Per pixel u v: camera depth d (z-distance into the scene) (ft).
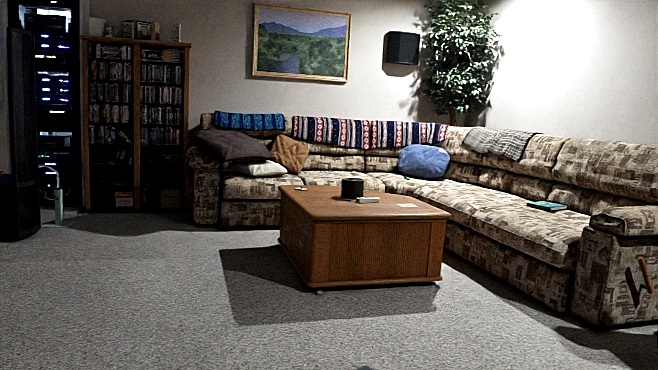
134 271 9.642
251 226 13.512
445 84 16.782
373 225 9.158
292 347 6.942
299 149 14.853
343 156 15.837
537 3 14.311
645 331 7.992
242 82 15.741
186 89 14.647
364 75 16.844
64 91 14.552
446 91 16.982
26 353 6.268
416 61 16.921
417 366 6.586
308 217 8.774
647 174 9.005
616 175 9.656
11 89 10.427
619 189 9.558
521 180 12.554
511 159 12.905
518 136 12.991
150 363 6.267
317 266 8.947
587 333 7.845
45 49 14.207
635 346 7.422
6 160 14.153
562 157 11.209
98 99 14.053
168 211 14.908
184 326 7.392
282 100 16.204
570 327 8.058
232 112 15.817
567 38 13.154
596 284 7.853
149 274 9.528
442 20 17.109
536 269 9.026
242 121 14.759
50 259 10.018
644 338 7.719
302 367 6.411
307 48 16.060
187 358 6.458
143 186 15.183
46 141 14.681
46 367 5.977
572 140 11.244
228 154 12.570
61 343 6.605
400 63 16.819
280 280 9.635
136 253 10.788
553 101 13.702
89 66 13.839
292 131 15.310
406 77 17.289
